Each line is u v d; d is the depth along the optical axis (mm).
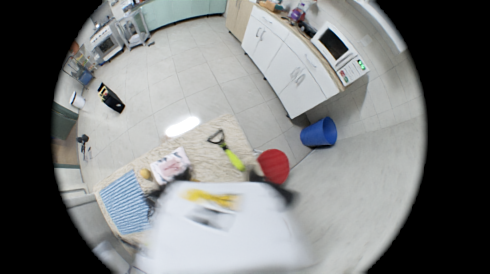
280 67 1022
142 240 238
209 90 1283
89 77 667
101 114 861
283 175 764
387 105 364
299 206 584
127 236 210
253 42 1133
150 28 1141
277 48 902
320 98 782
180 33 1433
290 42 734
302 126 1442
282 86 1147
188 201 68
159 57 1249
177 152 381
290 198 98
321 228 313
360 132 758
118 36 747
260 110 1354
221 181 401
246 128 1272
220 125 445
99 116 842
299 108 1071
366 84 520
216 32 1569
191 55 1352
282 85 1139
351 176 468
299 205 593
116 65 1043
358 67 365
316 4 431
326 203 448
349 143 820
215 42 1493
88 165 617
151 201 72
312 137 1150
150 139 1028
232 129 451
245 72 1442
